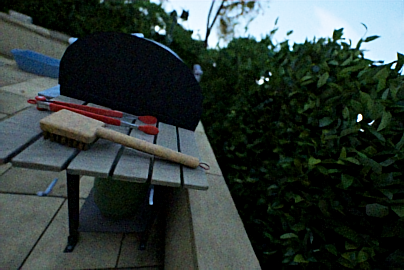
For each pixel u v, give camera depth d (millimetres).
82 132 264
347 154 561
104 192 728
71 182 595
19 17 2142
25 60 2048
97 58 386
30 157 233
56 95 427
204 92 2369
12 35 2205
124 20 2681
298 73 792
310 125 838
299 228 580
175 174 327
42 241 776
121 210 803
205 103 2185
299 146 716
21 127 273
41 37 2272
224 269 502
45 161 237
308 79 744
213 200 740
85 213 851
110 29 2655
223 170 1564
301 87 761
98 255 815
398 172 442
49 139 275
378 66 689
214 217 659
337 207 486
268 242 708
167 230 997
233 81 1592
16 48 2290
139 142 312
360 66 616
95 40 366
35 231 797
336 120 618
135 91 447
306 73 794
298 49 948
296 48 959
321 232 562
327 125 623
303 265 552
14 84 1776
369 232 500
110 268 792
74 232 774
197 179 342
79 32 2603
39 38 2274
